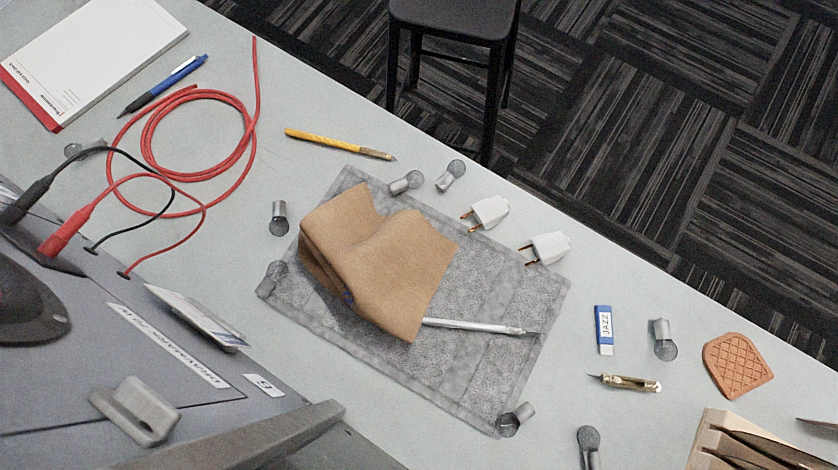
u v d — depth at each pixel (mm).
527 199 531
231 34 603
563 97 1628
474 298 490
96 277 366
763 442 382
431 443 447
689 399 462
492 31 917
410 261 465
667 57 1688
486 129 1194
